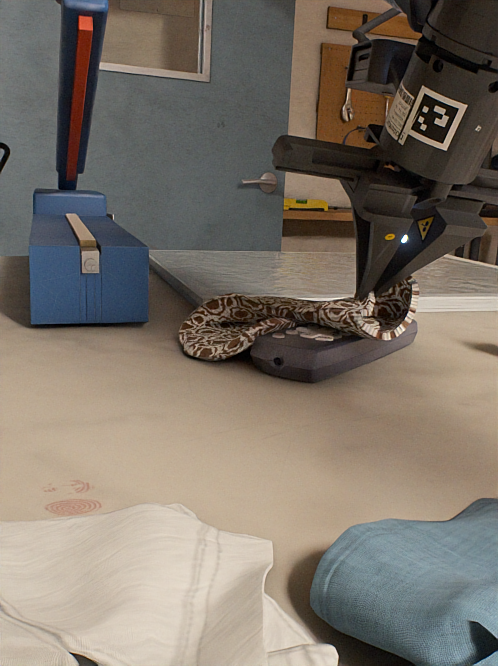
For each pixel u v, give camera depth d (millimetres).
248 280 663
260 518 229
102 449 279
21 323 495
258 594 163
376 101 2762
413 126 331
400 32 2728
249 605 160
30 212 1807
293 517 231
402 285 422
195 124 1964
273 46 2019
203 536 201
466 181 347
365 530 193
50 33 1726
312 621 177
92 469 260
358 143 2783
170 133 1935
